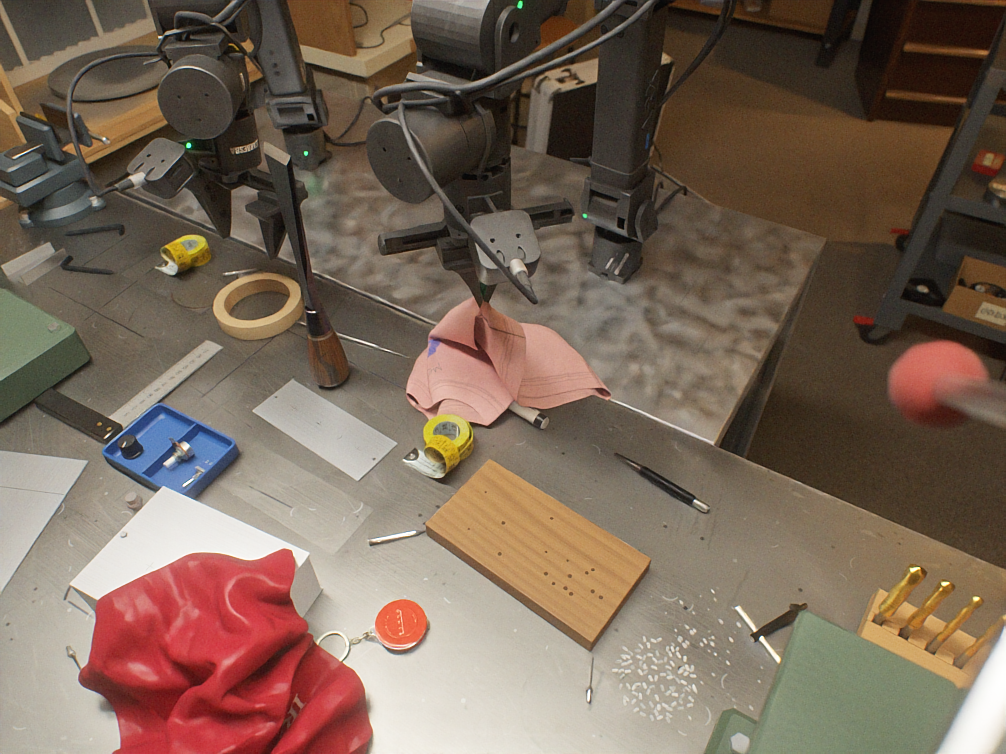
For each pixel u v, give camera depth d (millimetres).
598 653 545
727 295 880
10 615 573
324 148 1114
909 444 1772
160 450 689
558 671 535
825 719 305
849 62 3439
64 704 522
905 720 303
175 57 606
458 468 672
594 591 560
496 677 533
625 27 467
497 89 495
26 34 1415
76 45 1505
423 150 473
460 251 595
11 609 576
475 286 641
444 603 576
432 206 1034
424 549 611
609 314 859
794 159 2779
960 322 1812
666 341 823
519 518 609
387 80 1697
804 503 637
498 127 528
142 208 1003
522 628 560
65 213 971
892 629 528
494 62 486
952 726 93
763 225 987
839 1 3185
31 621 569
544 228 989
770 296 878
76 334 755
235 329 794
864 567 591
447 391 706
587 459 677
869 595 574
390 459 680
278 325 802
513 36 486
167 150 650
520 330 686
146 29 1618
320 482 663
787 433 1804
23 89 1420
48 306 852
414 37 495
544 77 2083
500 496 626
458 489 655
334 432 703
